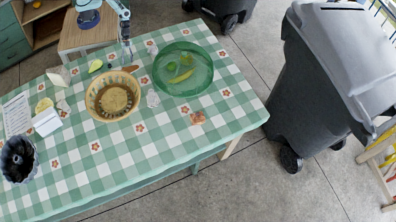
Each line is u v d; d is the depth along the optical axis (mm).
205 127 1203
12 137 920
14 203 848
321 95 1231
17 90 1139
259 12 2853
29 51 1998
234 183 1840
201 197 1758
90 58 1308
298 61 1339
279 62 2487
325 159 2030
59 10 2352
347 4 1256
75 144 1063
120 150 1089
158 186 1753
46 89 1174
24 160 918
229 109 1267
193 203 1728
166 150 1122
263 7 2921
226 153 1768
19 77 1997
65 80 1151
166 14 2616
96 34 1409
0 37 1595
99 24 1454
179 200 1725
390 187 1960
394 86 1124
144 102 1222
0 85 1910
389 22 3610
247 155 1962
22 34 1776
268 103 1863
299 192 1860
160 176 1363
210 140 1175
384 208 1786
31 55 2135
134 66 1303
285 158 1856
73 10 1504
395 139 1545
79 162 1027
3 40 1649
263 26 2729
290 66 1432
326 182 1926
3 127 1017
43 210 877
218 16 2457
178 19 2596
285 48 1427
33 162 889
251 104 1299
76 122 1116
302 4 1201
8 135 1003
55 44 2246
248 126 1239
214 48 1451
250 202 1782
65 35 1381
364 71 1060
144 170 1063
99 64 1269
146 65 1330
